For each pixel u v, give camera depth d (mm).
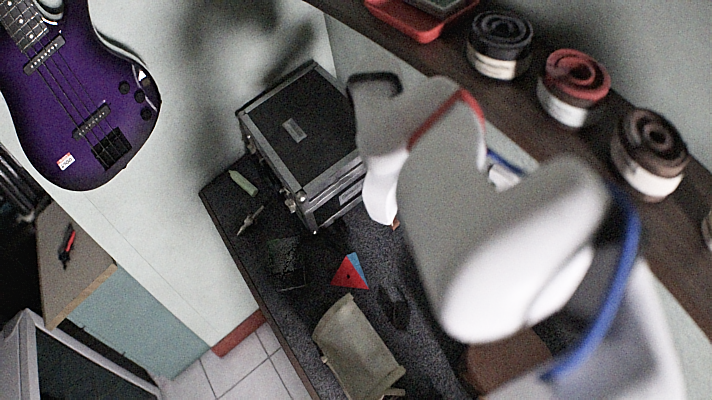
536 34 471
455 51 491
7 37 501
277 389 1649
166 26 791
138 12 732
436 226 255
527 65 429
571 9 394
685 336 454
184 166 1064
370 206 611
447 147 312
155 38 794
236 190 1101
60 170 716
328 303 875
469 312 227
